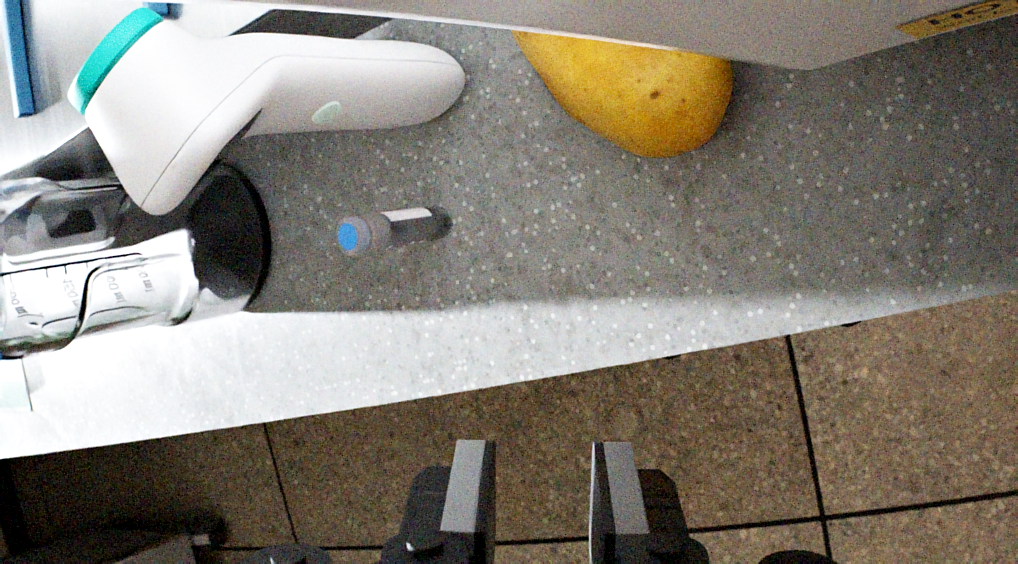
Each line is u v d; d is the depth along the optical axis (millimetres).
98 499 2185
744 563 1314
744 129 302
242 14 311
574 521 1454
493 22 131
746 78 299
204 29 323
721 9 152
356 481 1685
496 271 359
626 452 171
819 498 1244
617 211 330
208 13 321
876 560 1210
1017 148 257
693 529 1350
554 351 351
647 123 274
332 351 409
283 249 417
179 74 234
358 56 300
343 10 111
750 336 311
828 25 186
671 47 180
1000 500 1110
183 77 234
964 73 262
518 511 1507
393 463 1631
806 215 295
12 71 385
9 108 405
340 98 299
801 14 169
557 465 1456
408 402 1592
